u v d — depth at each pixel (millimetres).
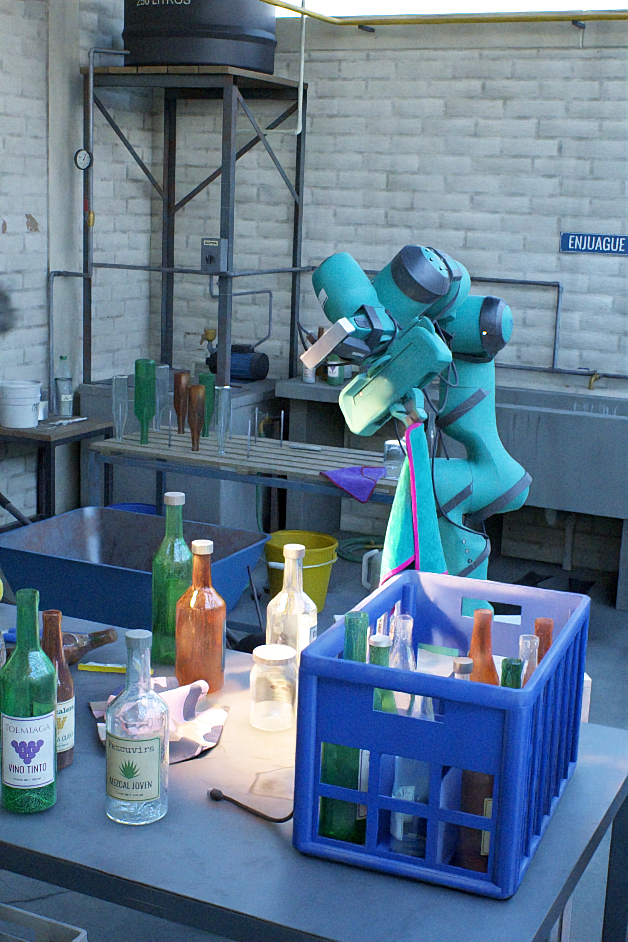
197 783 1856
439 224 6170
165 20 5763
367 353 1993
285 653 2041
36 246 5986
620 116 5728
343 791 1626
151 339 6960
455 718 1552
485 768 1550
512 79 5906
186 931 3002
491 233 6070
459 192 6103
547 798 1748
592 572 6079
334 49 6237
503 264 6067
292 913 1530
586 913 3145
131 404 6133
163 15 5762
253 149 6518
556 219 5929
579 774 1934
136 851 1659
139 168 6664
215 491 6017
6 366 5908
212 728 2039
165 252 6765
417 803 1593
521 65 5872
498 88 5935
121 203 6560
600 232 5850
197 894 1563
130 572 3827
